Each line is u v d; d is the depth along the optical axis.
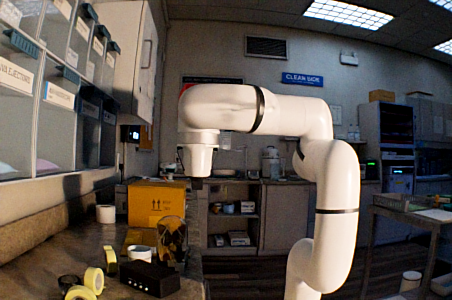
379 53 4.252
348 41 4.194
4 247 0.523
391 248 3.391
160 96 3.829
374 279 2.482
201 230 3.344
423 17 3.007
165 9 3.315
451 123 4.032
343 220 0.449
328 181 0.456
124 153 1.931
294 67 4.090
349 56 4.123
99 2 1.164
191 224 1.172
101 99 0.777
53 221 0.825
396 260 2.918
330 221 0.451
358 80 4.194
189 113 0.479
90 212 1.203
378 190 3.534
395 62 4.283
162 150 3.889
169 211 1.087
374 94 3.865
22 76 0.386
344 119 4.153
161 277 0.530
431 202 1.402
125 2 1.097
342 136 3.964
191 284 0.595
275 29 4.075
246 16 3.827
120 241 0.865
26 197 0.689
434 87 4.375
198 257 0.778
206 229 3.350
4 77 0.333
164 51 3.908
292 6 3.426
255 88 0.499
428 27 3.243
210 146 0.530
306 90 4.100
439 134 3.991
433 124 3.979
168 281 0.534
